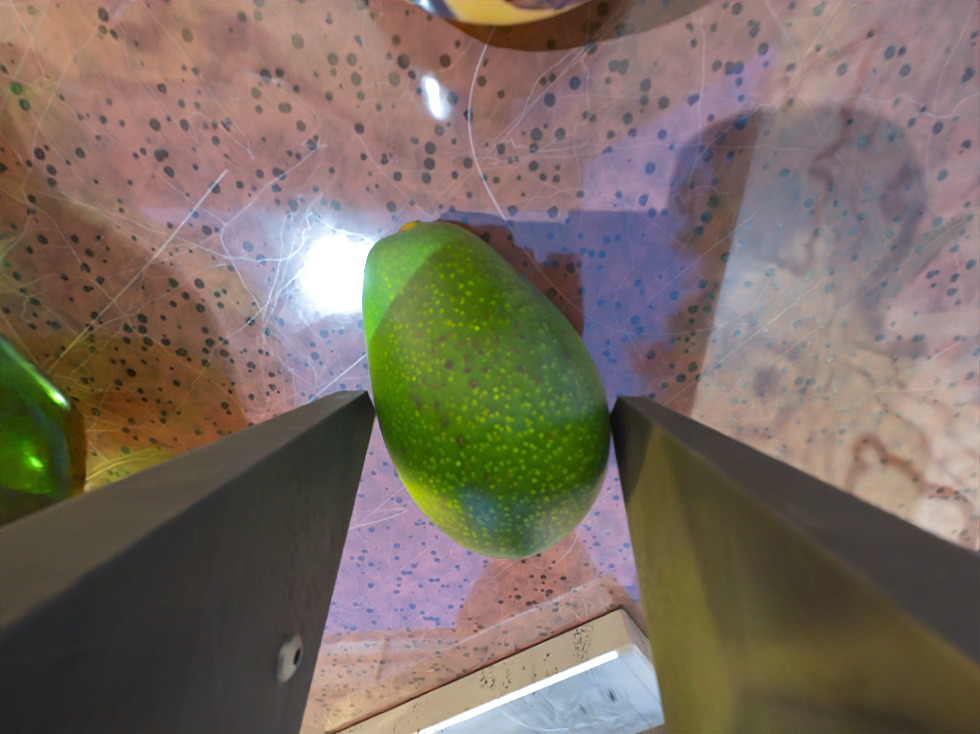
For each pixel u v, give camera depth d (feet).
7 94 0.342
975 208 0.363
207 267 0.393
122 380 0.441
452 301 0.263
